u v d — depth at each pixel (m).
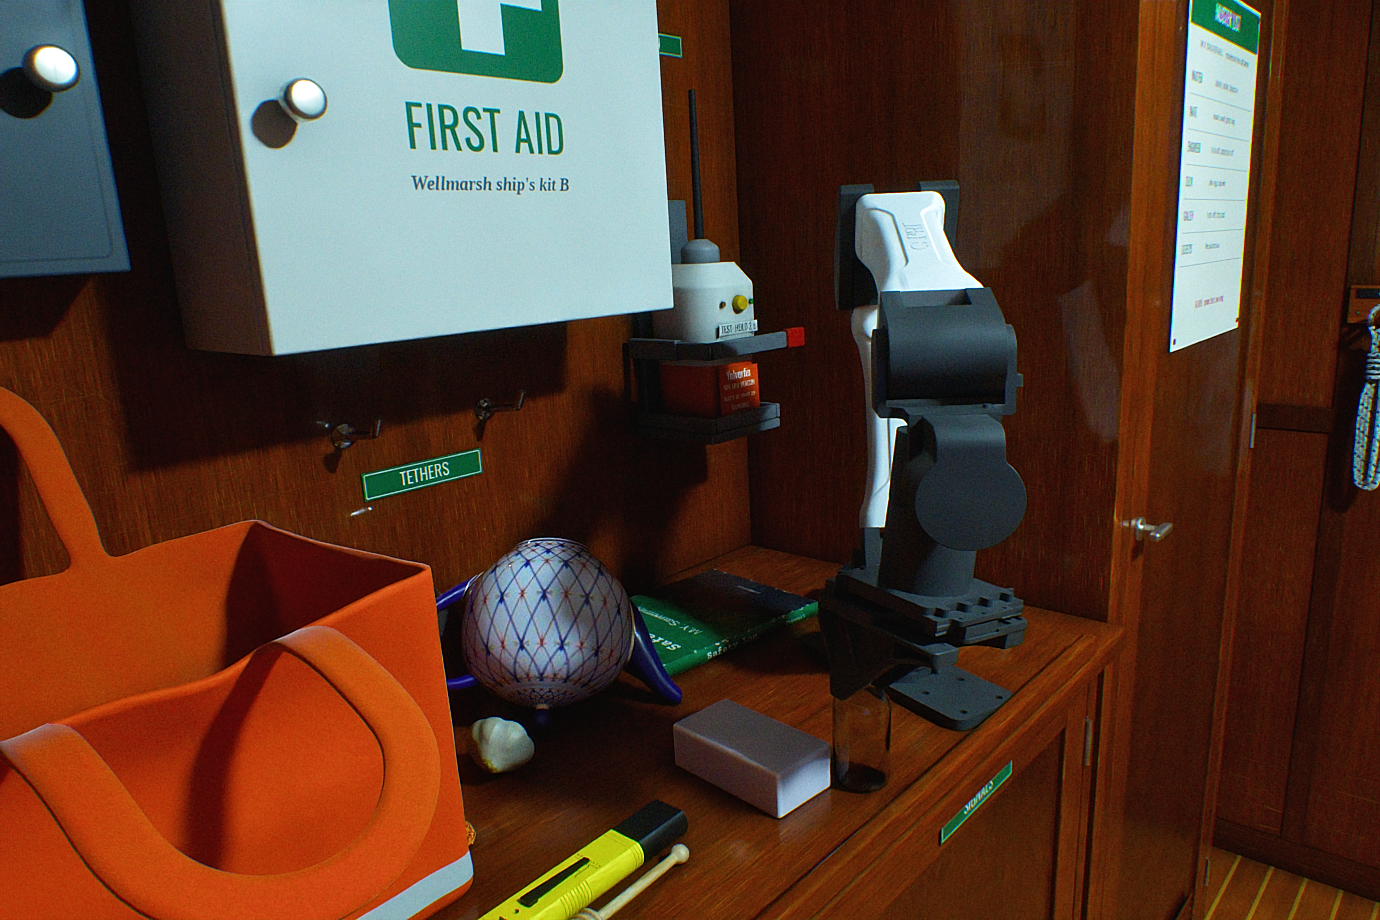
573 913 0.525
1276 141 1.175
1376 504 1.535
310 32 0.565
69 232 0.542
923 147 0.925
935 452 0.483
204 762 0.431
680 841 0.597
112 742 0.389
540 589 0.724
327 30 0.573
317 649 0.404
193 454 0.682
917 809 0.600
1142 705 1.051
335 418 0.760
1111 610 0.902
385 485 0.799
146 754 0.405
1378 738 1.602
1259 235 1.164
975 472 0.481
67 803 0.312
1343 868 1.679
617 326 0.975
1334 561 1.590
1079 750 0.885
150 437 0.659
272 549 0.612
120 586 0.576
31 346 0.599
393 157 0.616
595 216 0.749
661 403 1.024
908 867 0.644
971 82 0.878
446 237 0.652
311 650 0.403
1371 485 1.479
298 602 0.606
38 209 0.529
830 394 1.063
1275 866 1.760
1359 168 1.452
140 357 0.648
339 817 0.486
